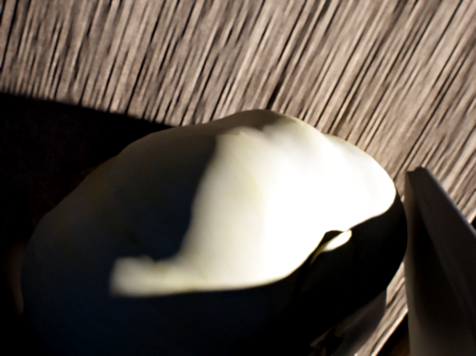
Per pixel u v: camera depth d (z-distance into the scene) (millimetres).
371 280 94
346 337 100
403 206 100
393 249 95
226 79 106
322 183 87
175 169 81
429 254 92
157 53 105
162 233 79
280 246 81
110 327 78
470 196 116
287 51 104
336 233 88
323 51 103
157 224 79
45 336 82
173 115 110
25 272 86
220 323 82
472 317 79
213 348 83
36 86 109
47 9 102
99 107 110
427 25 100
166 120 111
